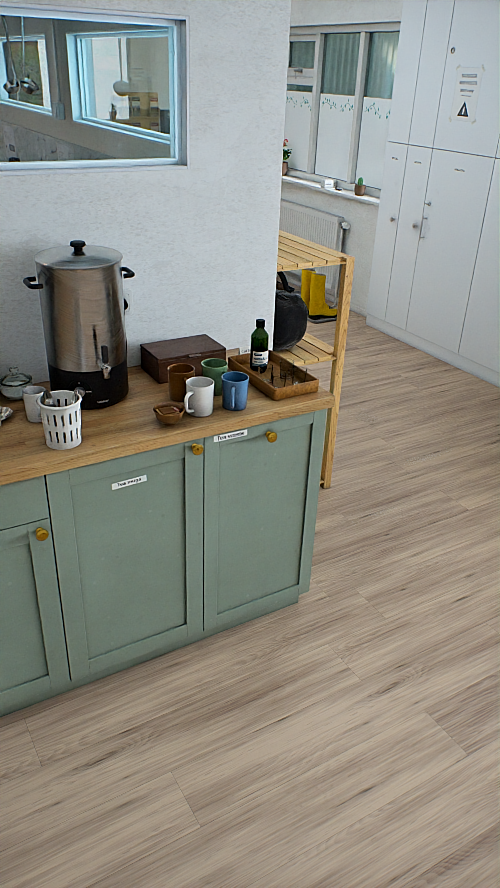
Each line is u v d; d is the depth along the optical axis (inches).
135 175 80.70
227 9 77.91
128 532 79.28
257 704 87.41
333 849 71.49
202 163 84.21
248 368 91.43
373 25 201.72
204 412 78.34
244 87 82.79
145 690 88.71
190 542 84.46
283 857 70.57
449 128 174.72
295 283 257.76
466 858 71.17
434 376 184.77
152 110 338.18
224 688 89.47
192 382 79.26
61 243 79.74
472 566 113.66
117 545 79.28
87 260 72.04
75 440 71.27
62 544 74.95
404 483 135.91
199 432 76.88
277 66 83.75
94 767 78.77
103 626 83.57
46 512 72.17
